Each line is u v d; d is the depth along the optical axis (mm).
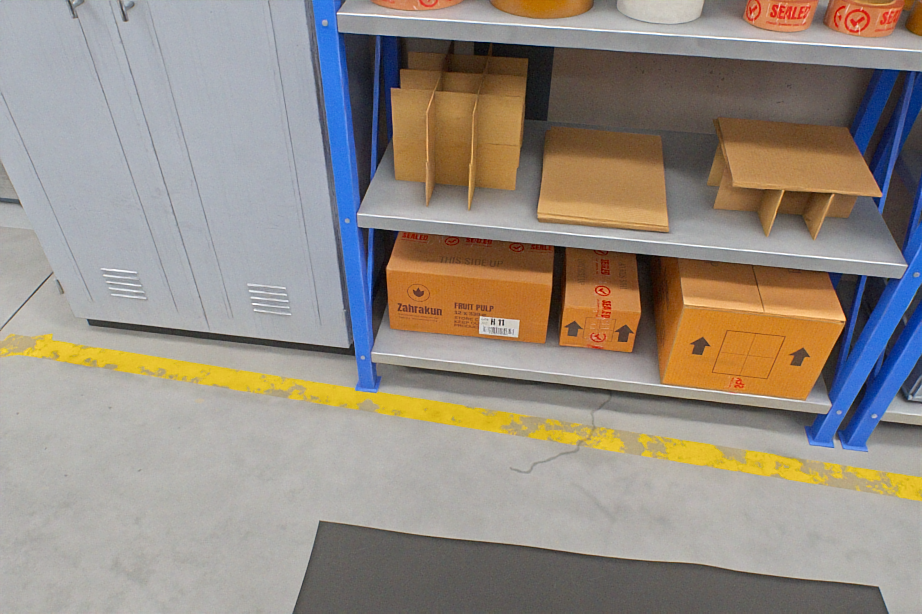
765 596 1461
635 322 1732
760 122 1588
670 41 1183
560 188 1559
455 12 1241
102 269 1842
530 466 1704
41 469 1683
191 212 1677
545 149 1698
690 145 1750
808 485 1671
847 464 1717
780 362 1614
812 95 1729
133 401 1844
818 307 1543
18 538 1548
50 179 1674
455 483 1666
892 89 1692
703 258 1457
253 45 1379
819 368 1609
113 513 1597
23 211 2483
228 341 2012
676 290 1646
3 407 1825
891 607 1451
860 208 1548
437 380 1910
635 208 1503
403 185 1599
